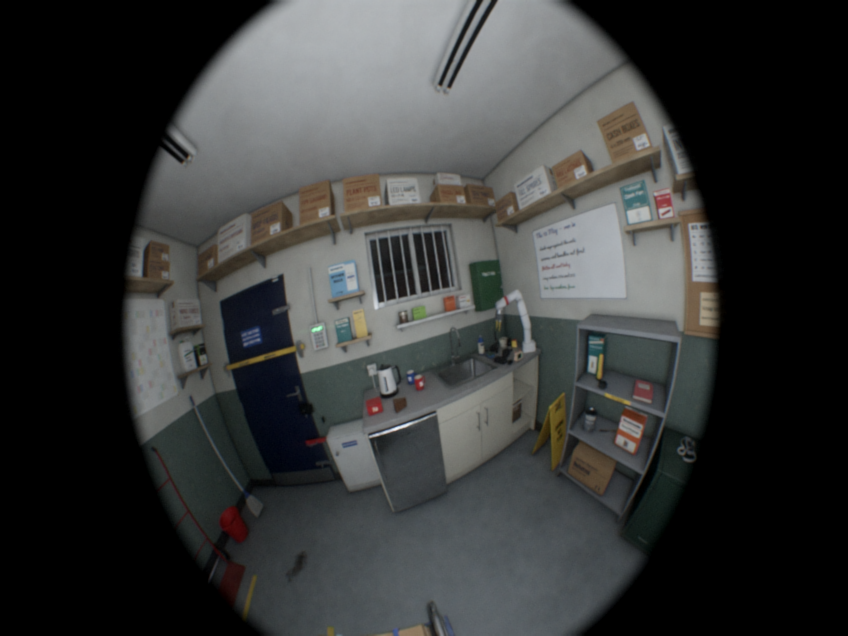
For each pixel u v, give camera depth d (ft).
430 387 4.817
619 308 2.363
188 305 2.263
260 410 4.209
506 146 4.152
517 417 5.790
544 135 3.015
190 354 2.234
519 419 5.766
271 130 1.855
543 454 4.395
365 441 4.812
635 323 1.752
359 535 3.243
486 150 4.435
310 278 4.603
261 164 2.449
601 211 2.317
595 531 1.425
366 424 3.644
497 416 4.816
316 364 4.859
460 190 5.031
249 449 3.979
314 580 1.743
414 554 2.749
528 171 4.064
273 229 3.442
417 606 1.547
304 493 4.381
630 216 1.450
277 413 4.441
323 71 1.354
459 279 6.254
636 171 1.063
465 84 2.196
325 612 1.094
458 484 4.595
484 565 2.155
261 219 3.269
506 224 5.124
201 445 2.069
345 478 4.652
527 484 3.718
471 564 2.268
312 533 3.015
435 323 5.964
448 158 4.819
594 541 1.253
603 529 1.307
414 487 3.984
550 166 3.278
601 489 1.948
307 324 4.710
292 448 4.624
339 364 5.090
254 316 4.071
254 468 4.015
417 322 5.380
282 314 4.420
